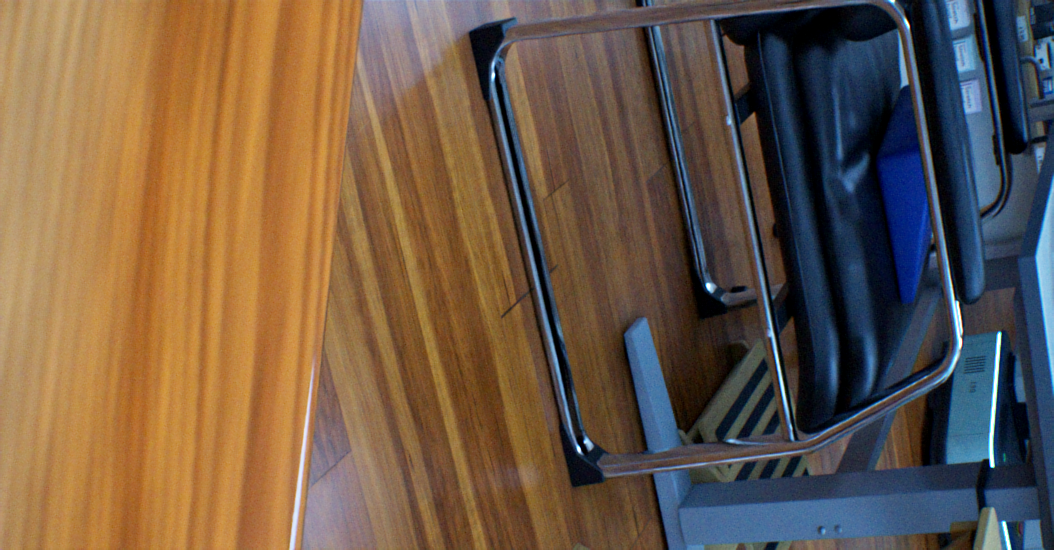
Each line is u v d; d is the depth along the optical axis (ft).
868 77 5.715
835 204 5.366
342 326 4.773
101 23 0.832
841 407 5.622
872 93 5.749
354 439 4.767
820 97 5.279
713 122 8.361
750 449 5.622
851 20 5.111
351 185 4.906
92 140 0.816
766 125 5.374
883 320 5.537
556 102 6.451
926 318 8.420
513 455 5.750
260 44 0.971
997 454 12.056
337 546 4.616
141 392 0.832
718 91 5.251
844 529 6.369
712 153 8.287
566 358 6.126
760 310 5.432
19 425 0.744
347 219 4.864
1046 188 5.928
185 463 0.861
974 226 4.803
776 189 5.427
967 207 4.783
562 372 6.077
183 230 0.881
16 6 0.771
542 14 6.415
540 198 6.205
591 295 6.576
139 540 0.817
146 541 0.822
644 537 6.844
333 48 1.051
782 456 5.540
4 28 0.761
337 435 4.682
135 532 0.815
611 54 7.082
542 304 5.992
